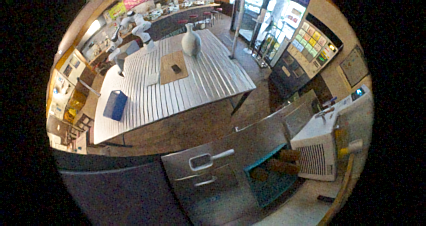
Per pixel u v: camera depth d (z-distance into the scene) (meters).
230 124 1.356
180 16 1.925
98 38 1.318
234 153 0.430
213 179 0.345
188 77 0.730
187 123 1.352
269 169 0.381
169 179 0.370
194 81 0.701
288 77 1.182
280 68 1.278
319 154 0.201
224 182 0.363
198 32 1.050
